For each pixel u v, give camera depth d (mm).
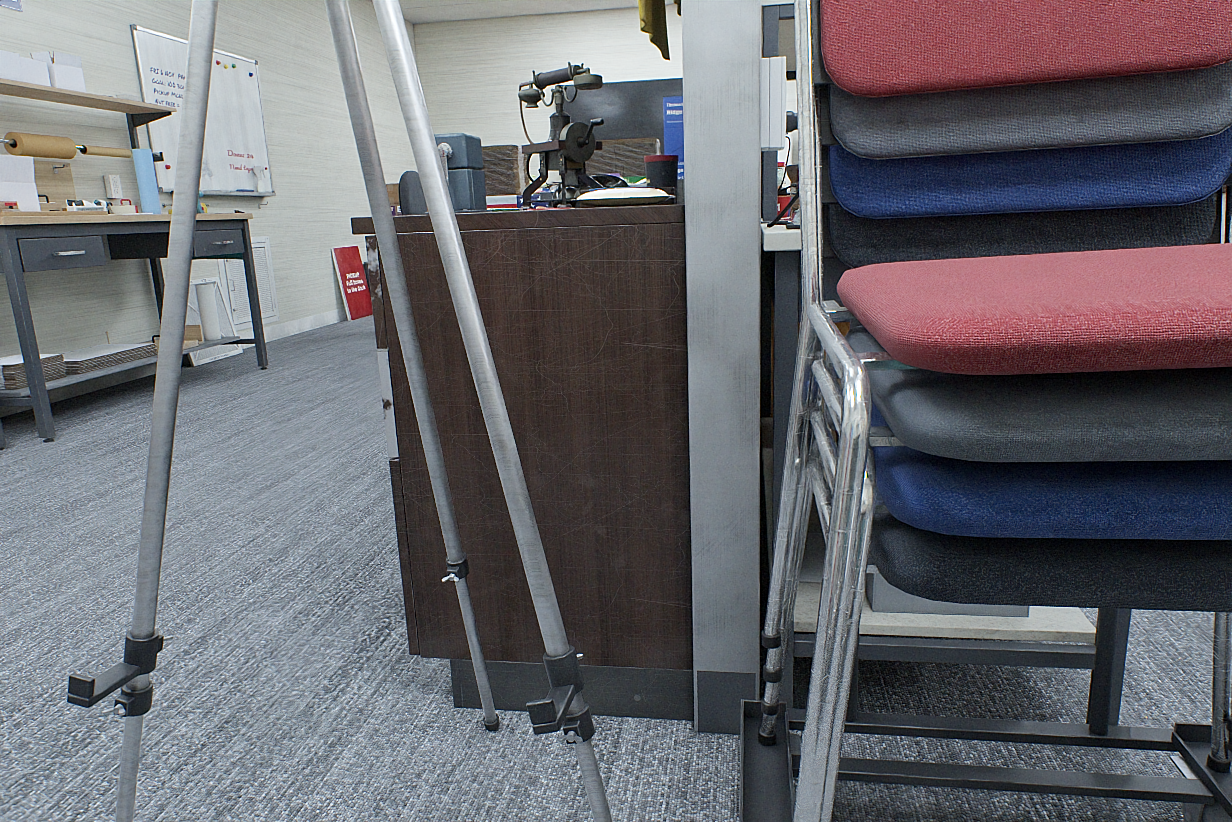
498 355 1235
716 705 1286
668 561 1273
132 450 3101
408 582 1352
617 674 1332
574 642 1330
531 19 8216
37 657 1613
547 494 1276
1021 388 532
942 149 870
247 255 4571
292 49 6173
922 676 1432
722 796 1159
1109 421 491
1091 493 529
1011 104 852
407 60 734
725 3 1048
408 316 983
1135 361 461
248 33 5629
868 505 533
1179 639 1518
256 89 5693
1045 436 495
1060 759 1208
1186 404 490
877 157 885
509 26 8263
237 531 2237
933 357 485
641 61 8157
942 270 671
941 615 1288
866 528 535
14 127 3832
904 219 943
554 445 1256
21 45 3870
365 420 3427
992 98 854
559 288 1197
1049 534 538
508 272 1203
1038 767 1193
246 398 3955
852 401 503
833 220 961
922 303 517
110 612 1791
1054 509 531
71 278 4155
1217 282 496
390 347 1257
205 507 2438
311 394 3989
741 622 1246
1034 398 511
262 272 5771
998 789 1020
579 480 1263
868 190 915
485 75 8409
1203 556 565
